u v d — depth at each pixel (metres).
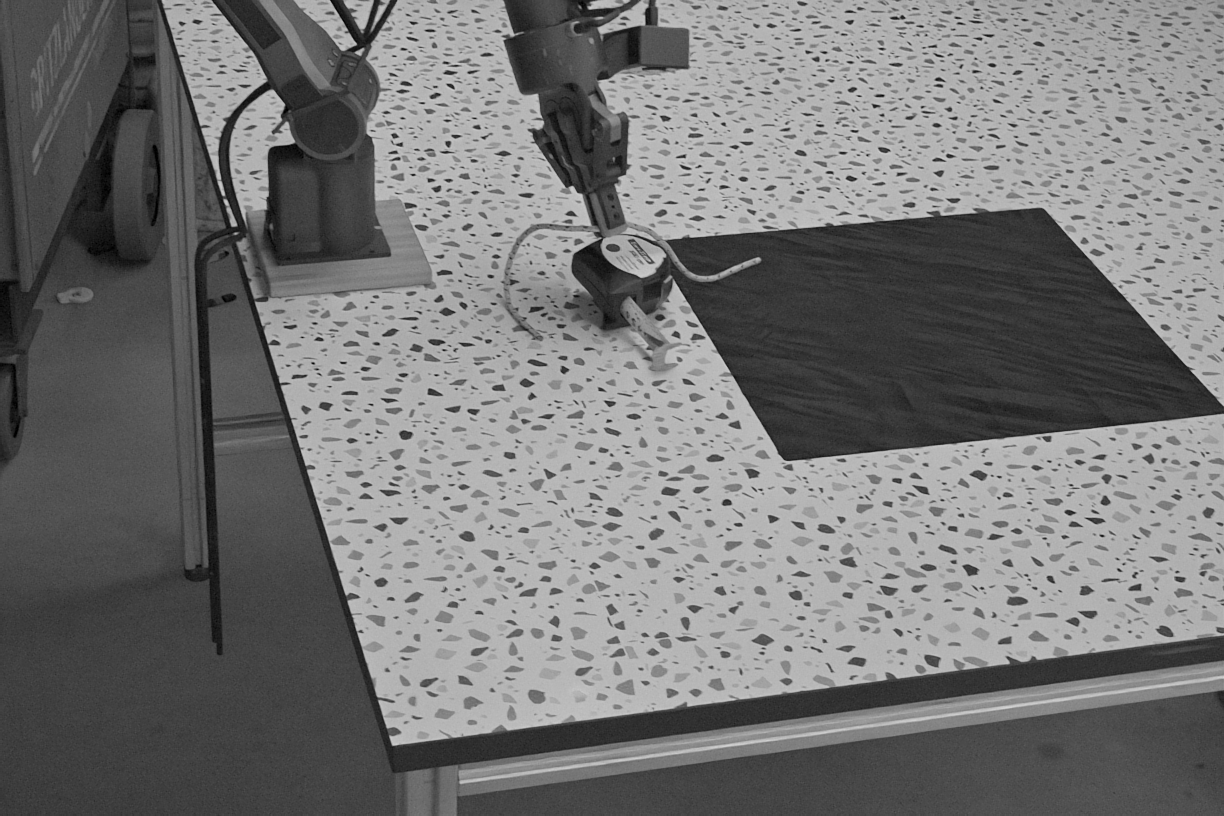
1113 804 2.897
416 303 2.074
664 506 1.830
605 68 2.004
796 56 2.549
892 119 2.428
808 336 2.053
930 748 2.971
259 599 3.169
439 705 1.620
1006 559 1.790
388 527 1.791
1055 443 1.928
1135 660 1.714
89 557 3.232
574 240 2.183
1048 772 2.942
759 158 2.340
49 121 3.344
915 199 2.280
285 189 2.069
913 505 1.845
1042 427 1.946
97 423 3.509
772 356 2.022
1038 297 2.128
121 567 3.216
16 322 3.309
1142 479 1.889
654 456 1.888
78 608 3.136
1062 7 2.694
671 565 1.766
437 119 2.383
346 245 2.103
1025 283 2.148
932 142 2.387
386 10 2.065
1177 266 2.189
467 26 2.579
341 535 1.780
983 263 2.177
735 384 1.984
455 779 1.623
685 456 1.890
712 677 1.657
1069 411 1.968
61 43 3.404
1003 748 2.977
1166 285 2.158
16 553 3.232
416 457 1.872
